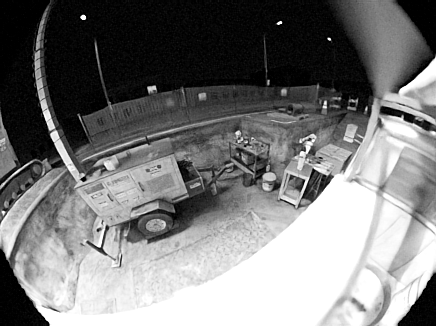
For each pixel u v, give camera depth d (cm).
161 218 173.2
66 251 100.3
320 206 56.9
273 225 188.3
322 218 50.3
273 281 32.2
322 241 40.5
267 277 33.9
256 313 23.6
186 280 123.7
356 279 21.7
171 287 114.0
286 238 46.5
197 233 190.8
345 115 547.5
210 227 200.3
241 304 26.9
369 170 58.5
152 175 158.3
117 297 86.5
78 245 127.8
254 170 289.4
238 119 419.9
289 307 23.1
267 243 162.0
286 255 39.7
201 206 245.9
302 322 17.4
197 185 210.4
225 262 144.6
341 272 26.8
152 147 193.5
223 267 138.7
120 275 116.7
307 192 240.2
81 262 113.6
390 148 41.9
